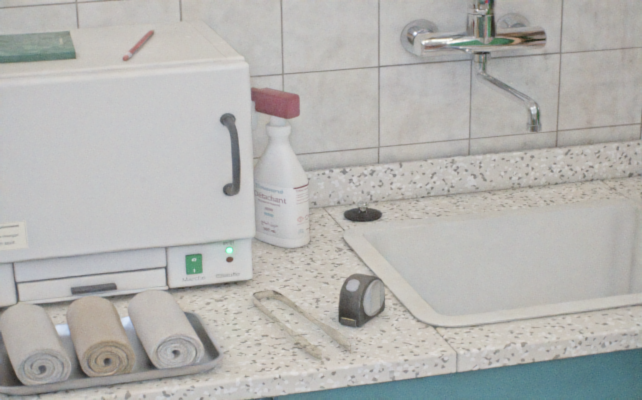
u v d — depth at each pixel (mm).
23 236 1982
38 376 1805
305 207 2253
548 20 2439
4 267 2014
